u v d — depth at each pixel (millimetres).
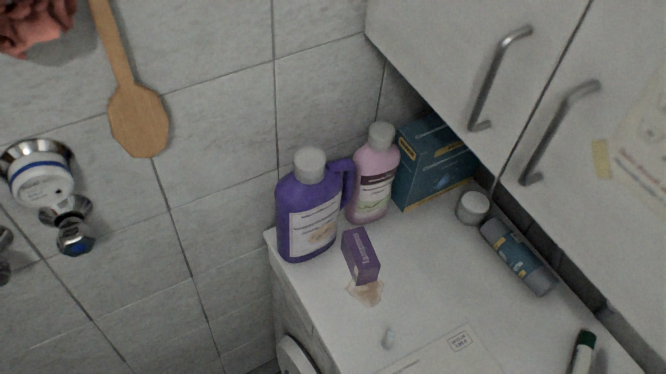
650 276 475
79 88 631
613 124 449
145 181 807
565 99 446
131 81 614
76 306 963
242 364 1633
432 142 954
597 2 420
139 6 591
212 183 892
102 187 772
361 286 989
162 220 900
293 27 724
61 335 1010
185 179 850
